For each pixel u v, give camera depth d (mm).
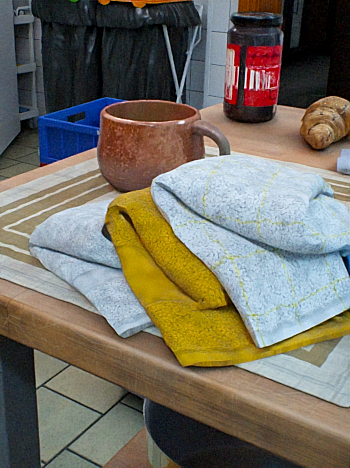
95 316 406
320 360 367
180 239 383
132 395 1704
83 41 3134
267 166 438
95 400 1682
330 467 322
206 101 3308
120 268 421
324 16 6955
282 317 374
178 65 3157
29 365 558
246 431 344
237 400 342
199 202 385
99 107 2528
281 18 810
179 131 561
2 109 3428
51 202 575
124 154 564
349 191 622
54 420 1608
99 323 399
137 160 561
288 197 374
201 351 361
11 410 552
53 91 3321
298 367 360
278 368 359
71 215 454
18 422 564
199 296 376
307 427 323
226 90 850
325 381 349
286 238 366
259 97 831
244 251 377
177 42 3117
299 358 368
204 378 353
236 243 380
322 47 7196
